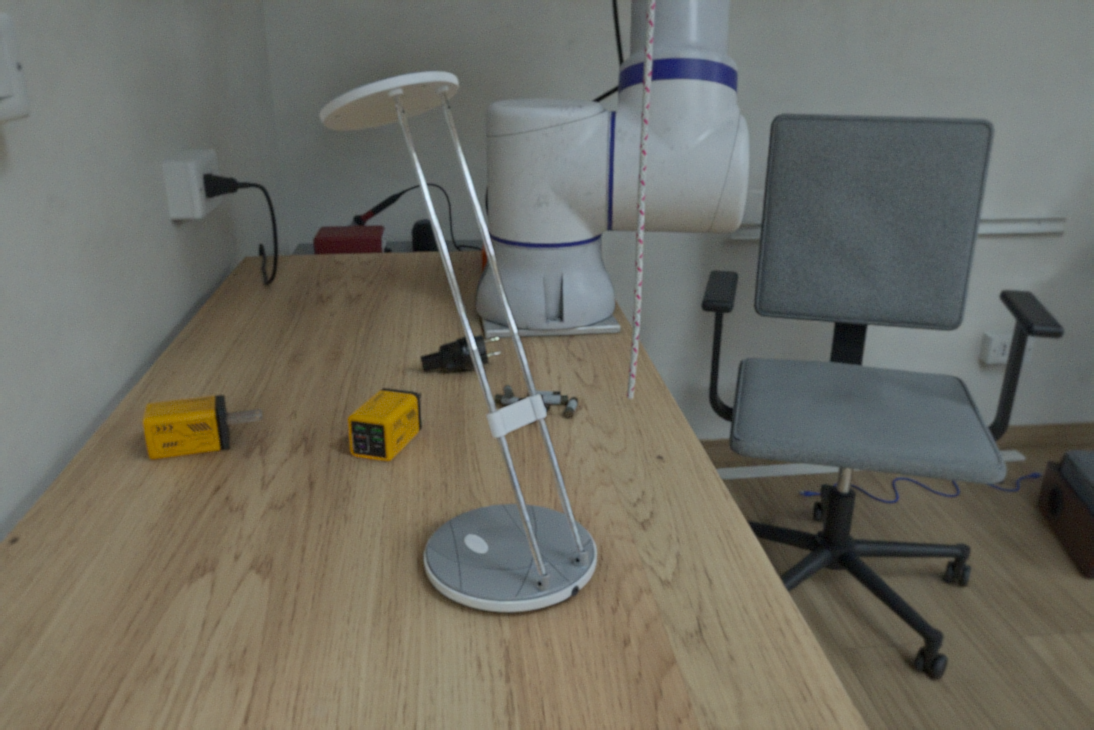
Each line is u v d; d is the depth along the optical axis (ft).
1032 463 8.047
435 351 3.689
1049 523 7.036
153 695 1.818
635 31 3.761
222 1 5.180
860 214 5.937
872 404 5.564
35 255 2.774
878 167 5.804
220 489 2.610
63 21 3.037
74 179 3.079
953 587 6.292
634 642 1.976
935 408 5.524
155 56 3.970
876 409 5.501
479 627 2.023
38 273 2.790
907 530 6.990
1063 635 5.805
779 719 1.760
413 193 6.898
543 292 3.800
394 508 2.511
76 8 3.147
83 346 3.102
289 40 6.395
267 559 2.274
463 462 2.771
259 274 4.783
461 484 2.641
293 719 1.757
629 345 3.763
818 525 7.056
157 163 3.944
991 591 6.249
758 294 6.265
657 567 2.245
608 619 2.051
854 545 5.999
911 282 5.962
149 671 1.884
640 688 1.840
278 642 1.973
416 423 2.926
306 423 3.034
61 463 2.901
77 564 2.251
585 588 2.162
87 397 3.120
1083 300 7.870
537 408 2.103
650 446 2.878
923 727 5.050
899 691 5.319
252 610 2.079
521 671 1.887
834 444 5.093
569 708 1.787
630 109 3.703
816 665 1.907
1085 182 7.451
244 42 5.696
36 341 2.760
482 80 6.638
